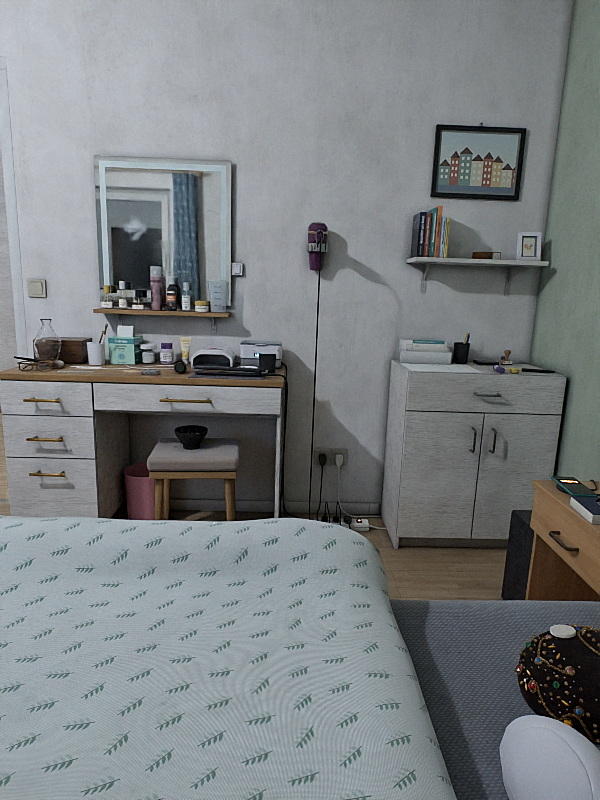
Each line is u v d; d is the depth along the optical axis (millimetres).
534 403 2169
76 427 2063
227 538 983
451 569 2155
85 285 2405
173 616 846
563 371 2218
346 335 2482
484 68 2260
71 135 2274
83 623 821
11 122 2257
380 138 2307
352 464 2616
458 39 2234
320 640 799
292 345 2486
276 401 2061
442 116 2295
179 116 2269
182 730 630
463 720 782
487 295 2460
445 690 840
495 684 857
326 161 2321
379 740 619
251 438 2575
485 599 1950
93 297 2417
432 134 2309
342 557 972
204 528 1010
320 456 2563
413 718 671
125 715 649
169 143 2290
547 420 2186
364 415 2565
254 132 2289
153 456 2037
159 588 917
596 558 1289
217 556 959
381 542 2366
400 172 2338
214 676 719
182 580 933
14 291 2405
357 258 2411
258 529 1011
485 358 2522
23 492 2113
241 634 808
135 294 2338
